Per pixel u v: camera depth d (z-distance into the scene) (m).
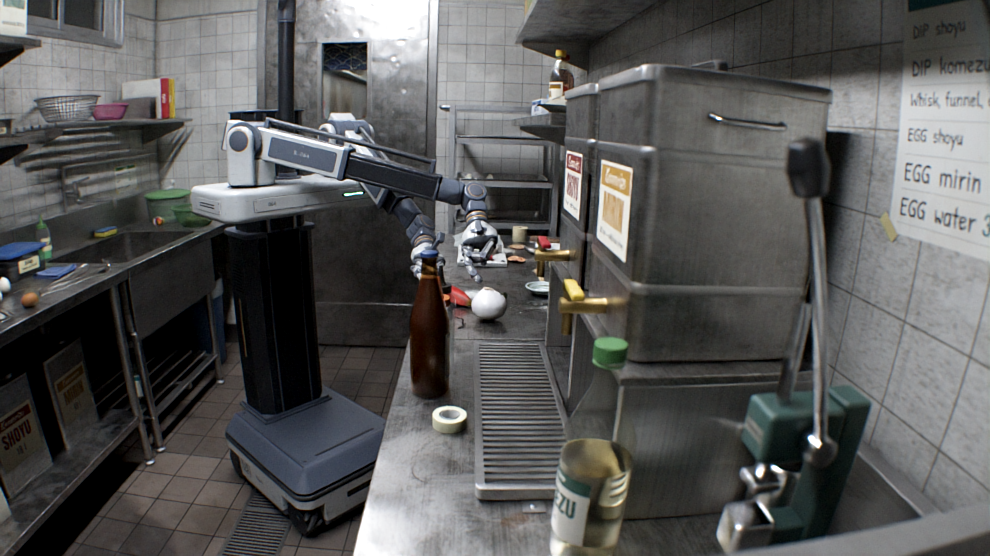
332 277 3.046
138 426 1.833
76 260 1.995
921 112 0.445
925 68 0.430
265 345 1.762
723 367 0.607
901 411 0.477
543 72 2.755
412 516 0.647
